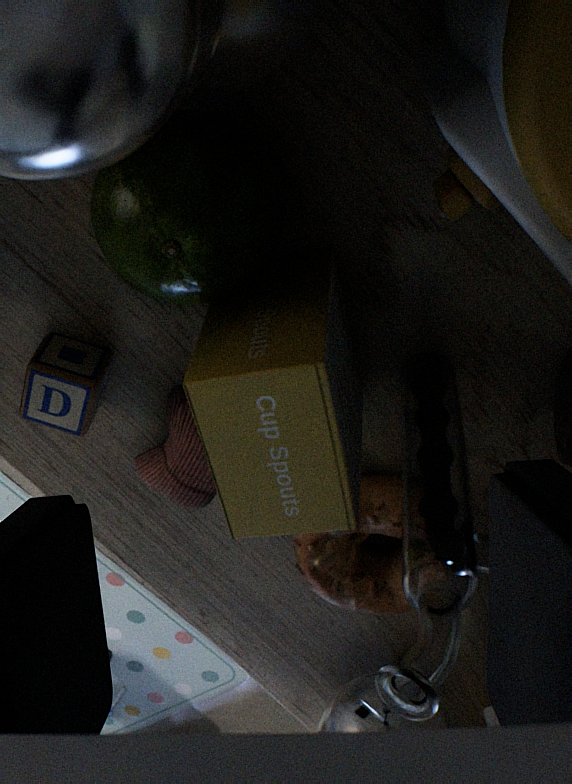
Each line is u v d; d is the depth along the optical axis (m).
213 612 0.499
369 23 0.262
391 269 0.323
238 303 0.315
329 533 0.396
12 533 0.092
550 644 0.070
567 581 0.064
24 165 0.096
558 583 0.066
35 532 0.094
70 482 0.468
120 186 0.280
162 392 0.407
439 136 0.280
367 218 0.313
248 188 0.268
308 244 0.330
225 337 0.297
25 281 0.390
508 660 0.086
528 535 0.076
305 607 0.470
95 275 0.376
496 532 0.090
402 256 0.318
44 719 0.087
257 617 0.489
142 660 1.901
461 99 0.191
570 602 0.063
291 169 0.311
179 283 0.292
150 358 0.396
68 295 0.388
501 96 0.174
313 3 0.143
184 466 0.397
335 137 0.296
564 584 0.065
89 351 0.394
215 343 0.297
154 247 0.284
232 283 0.292
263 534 0.317
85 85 0.085
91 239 0.364
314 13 0.149
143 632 1.834
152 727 2.072
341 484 0.289
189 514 0.454
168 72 0.085
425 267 0.317
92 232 0.361
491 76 0.179
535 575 0.074
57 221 0.363
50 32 0.081
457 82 0.199
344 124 0.291
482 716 0.479
